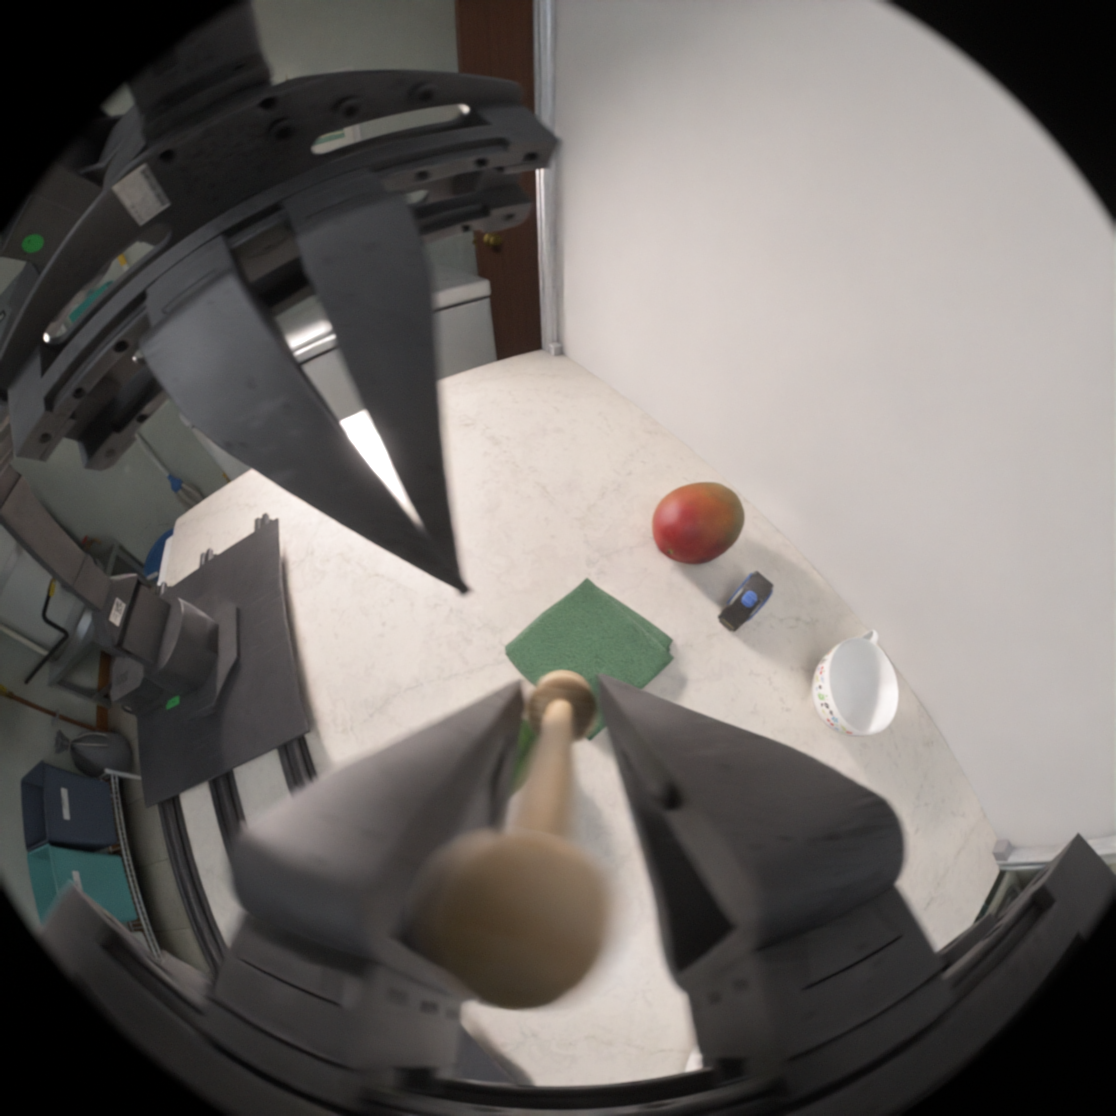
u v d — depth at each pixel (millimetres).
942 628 294
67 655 544
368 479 53
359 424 677
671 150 277
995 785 211
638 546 497
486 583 465
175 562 481
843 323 270
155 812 641
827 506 413
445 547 65
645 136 283
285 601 444
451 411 683
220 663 339
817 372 334
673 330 499
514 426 648
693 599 451
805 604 443
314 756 331
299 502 554
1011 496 174
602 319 629
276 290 55
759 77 118
